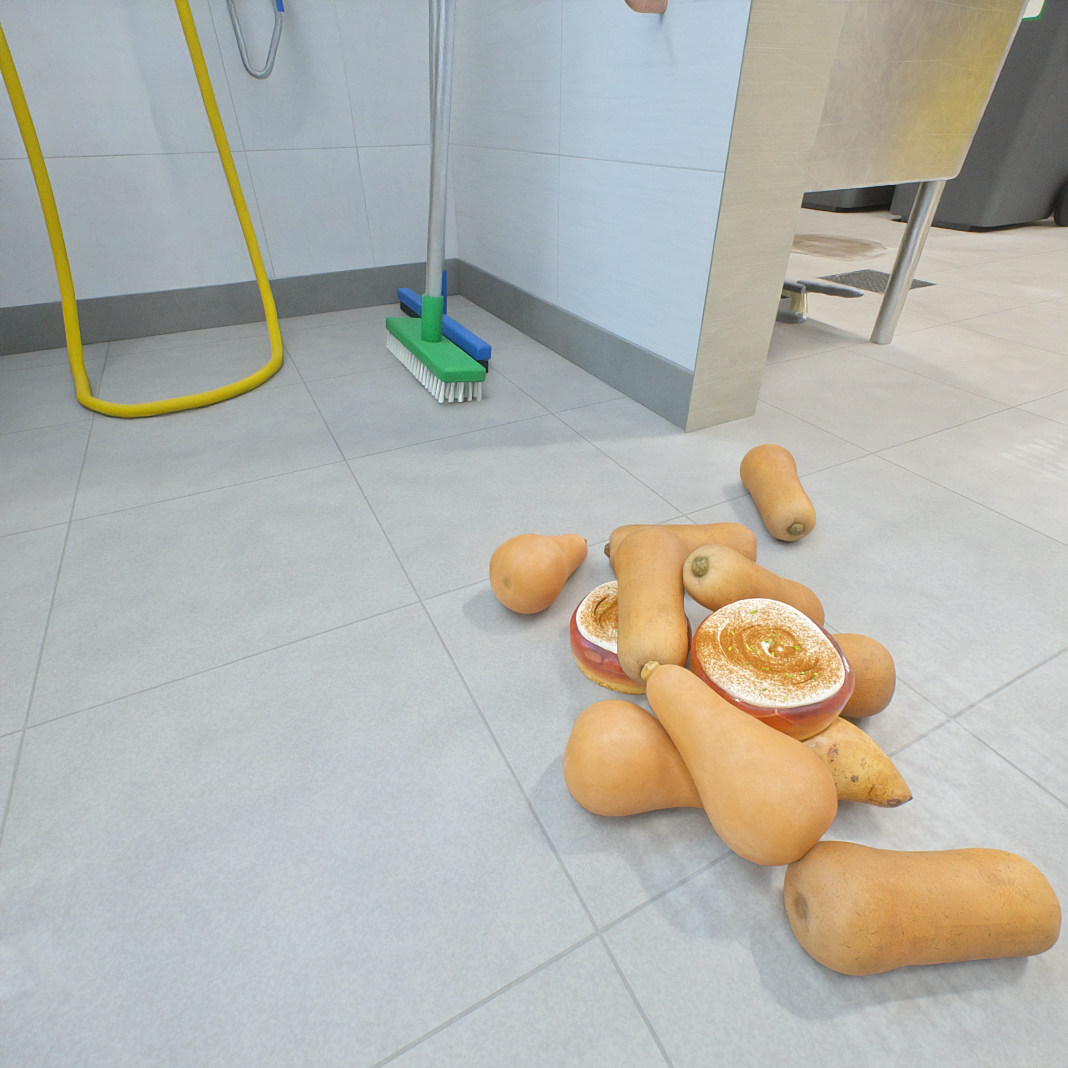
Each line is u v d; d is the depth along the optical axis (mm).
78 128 997
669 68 678
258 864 350
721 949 312
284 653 487
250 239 1038
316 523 641
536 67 909
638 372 872
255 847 358
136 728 429
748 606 401
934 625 505
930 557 581
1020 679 456
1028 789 383
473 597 541
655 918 324
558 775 395
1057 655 476
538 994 297
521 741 417
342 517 650
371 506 667
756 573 424
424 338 953
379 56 1130
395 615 523
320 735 422
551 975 303
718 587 410
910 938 278
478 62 1062
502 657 481
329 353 1091
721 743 320
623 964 307
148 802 382
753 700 343
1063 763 398
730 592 411
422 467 739
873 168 851
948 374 971
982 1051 277
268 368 983
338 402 907
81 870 348
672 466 734
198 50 916
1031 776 390
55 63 948
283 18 1042
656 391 846
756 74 592
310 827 368
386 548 603
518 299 1154
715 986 299
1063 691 447
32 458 768
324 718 434
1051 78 1735
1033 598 531
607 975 303
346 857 353
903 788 348
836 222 2227
